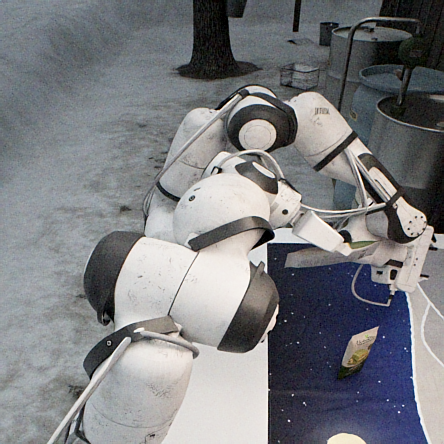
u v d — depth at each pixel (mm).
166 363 463
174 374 471
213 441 1098
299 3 6245
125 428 523
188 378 503
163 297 466
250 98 795
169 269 459
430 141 1890
